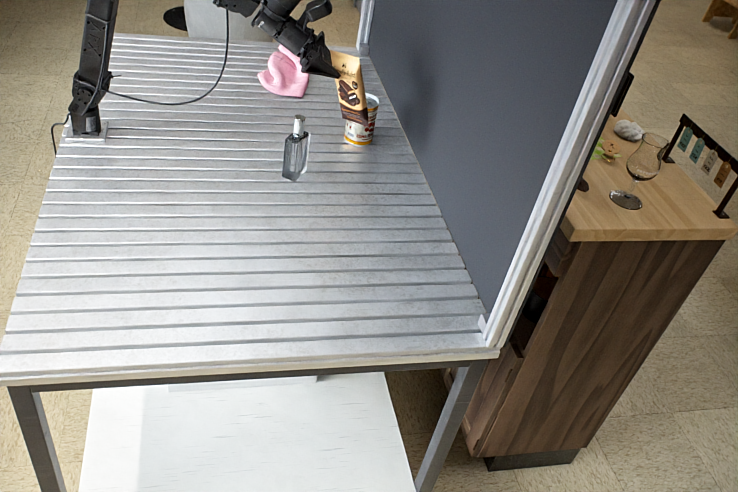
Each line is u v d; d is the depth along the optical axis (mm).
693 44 4858
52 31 3503
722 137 3680
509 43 1096
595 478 1832
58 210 1244
